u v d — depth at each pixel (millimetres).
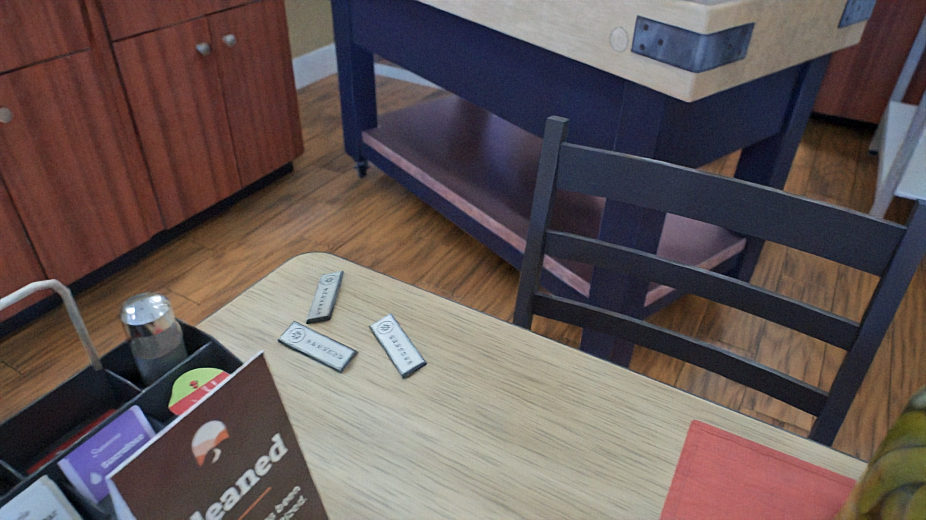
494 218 1750
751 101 1364
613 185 759
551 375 560
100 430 453
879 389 1562
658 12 1087
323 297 630
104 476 450
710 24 1028
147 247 1952
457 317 621
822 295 1861
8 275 1525
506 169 1986
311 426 510
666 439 506
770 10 1118
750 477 477
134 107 1673
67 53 1484
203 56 1808
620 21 1155
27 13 1386
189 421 332
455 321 616
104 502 447
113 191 1696
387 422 514
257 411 371
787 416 1487
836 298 1851
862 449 1414
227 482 359
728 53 1096
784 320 718
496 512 451
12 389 1510
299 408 525
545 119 1431
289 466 400
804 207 664
